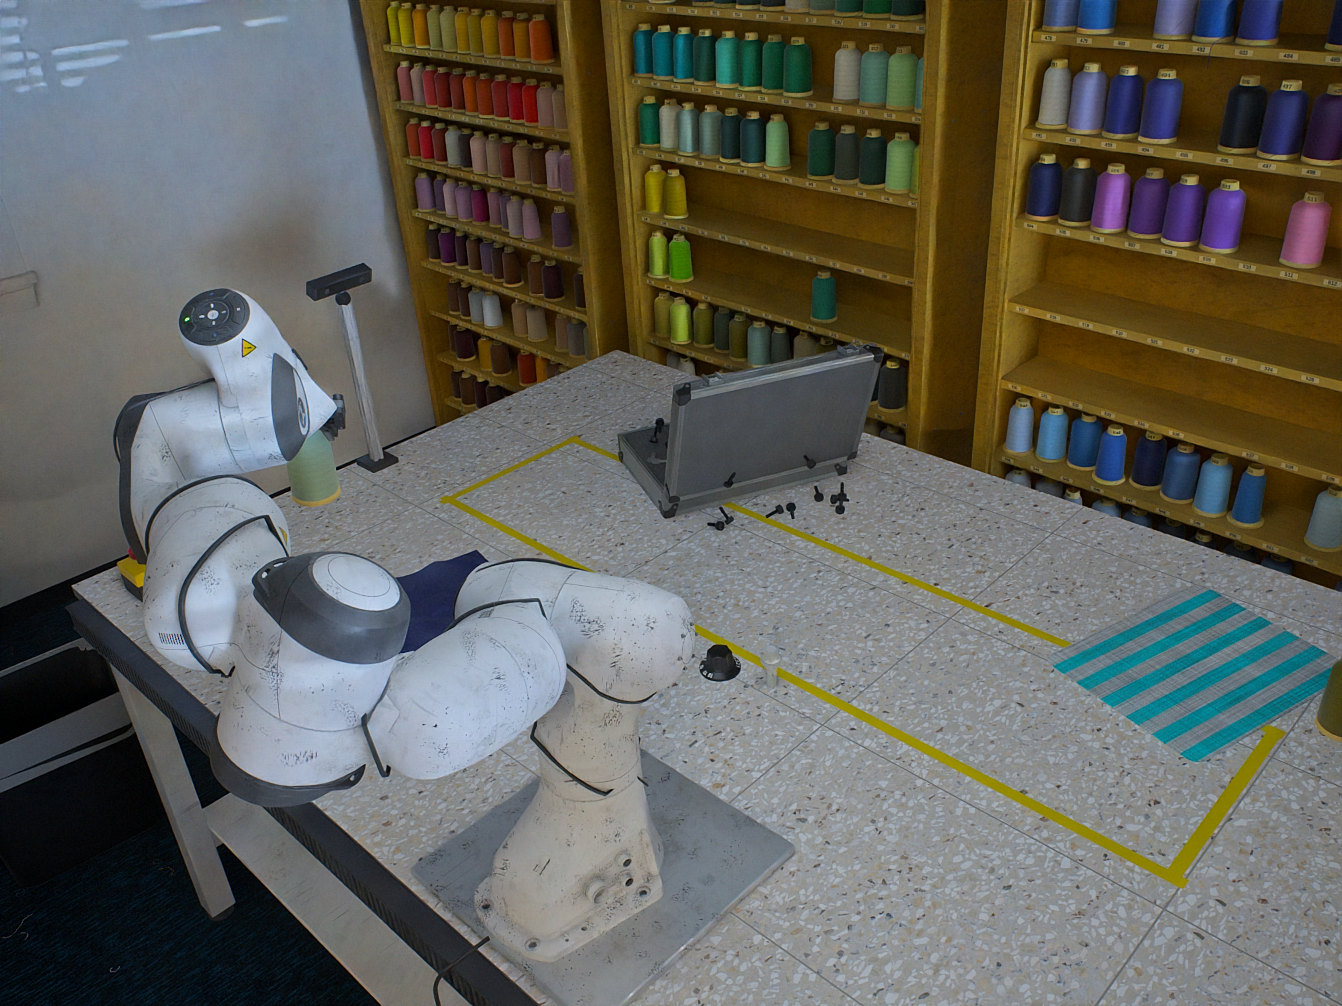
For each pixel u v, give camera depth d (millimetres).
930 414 2478
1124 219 2037
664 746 1520
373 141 3584
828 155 2429
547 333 3506
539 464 2229
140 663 1742
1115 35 1906
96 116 3003
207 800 2609
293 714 852
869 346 1903
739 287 2855
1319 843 1324
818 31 2474
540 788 1272
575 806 1231
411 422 4026
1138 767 1443
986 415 2328
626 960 1217
